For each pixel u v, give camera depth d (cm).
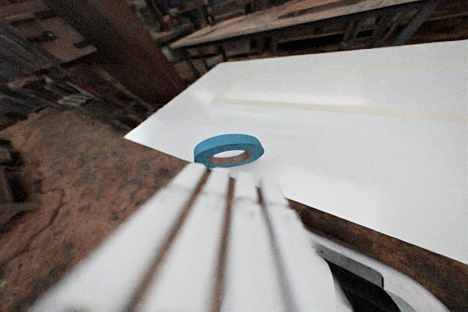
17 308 73.6
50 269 83.5
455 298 45.2
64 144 196.8
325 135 26.1
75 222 102.0
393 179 18.7
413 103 26.1
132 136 43.4
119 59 129.3
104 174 130.8
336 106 30.5
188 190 6.6
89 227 96.3
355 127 25.7
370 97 29.8
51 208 116.5
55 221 107.3
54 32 73.4
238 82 50.8
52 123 276.1
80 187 126.7
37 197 130.8
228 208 82.0
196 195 92.8
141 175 117.9
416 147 20.8
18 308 73.6
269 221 5.9
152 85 155.8
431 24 167.5
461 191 16.3
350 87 33.6
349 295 23.7
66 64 98.4
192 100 50.1
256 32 77.9
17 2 105.2
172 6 270.7
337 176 20.7
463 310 43.5
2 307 76.0
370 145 22.7
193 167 8.2
